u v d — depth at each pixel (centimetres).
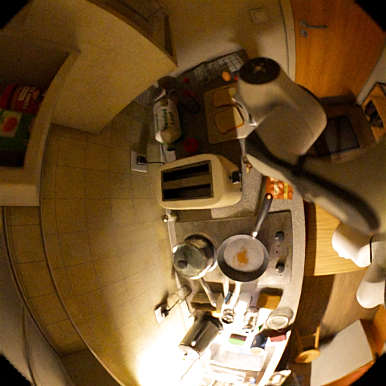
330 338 48.8
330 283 78.5
